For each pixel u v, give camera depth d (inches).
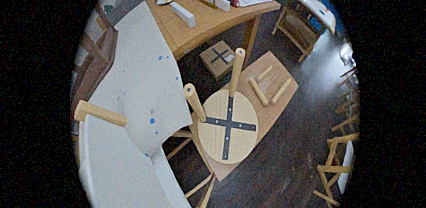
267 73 22.59
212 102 19.77
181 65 46.68
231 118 18.54
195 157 34.04
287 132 34.76
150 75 9.09
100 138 4.30
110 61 10.28
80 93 7.37
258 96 20.80
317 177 26.86
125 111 8.13
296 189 27.25
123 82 9.38
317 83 41.45
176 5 12.01
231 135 17.74
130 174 5.88
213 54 43.07
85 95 8.48
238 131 17.89
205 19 11.86
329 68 45.77
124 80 9.46
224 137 17.57
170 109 10.69
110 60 10.32
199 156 34.11
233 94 18.51
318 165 28.22
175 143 35.70
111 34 12.49
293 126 35.26
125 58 10.91
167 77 9.70
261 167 31.75
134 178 6.09
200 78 43.65
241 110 19.04
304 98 38.86
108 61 9.97
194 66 45.94
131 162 6.71
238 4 12.18
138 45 11.42
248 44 26.01
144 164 8.38
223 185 30.75
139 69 9.66
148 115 9.23
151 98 9.31
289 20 50.20
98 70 9.11
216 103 19.67
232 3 12.39
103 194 2.72
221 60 41.77
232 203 28.55
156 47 10.35
